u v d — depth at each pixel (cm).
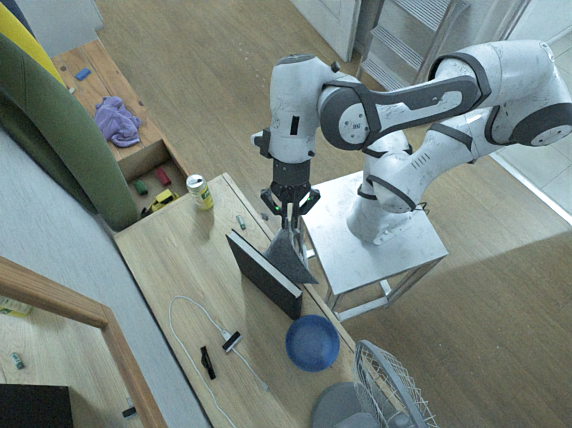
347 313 173.2
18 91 73.0
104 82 199.4
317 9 269.6
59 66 205.1
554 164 228.7
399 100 55.4
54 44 216.3
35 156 84.8
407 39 230.8
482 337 181.5
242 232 114.9
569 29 279.2
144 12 296.8
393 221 113.5
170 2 302.7
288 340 96.0
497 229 208.3
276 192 73.8
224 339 100.3
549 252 201.9
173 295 105.8
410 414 53.3
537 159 230.4
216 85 259.7
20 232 56.8
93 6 272.0
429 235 120.3
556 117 64.6
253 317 103.0
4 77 70.2
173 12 296.8
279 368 96.9
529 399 168.9
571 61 270.6
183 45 278.8
